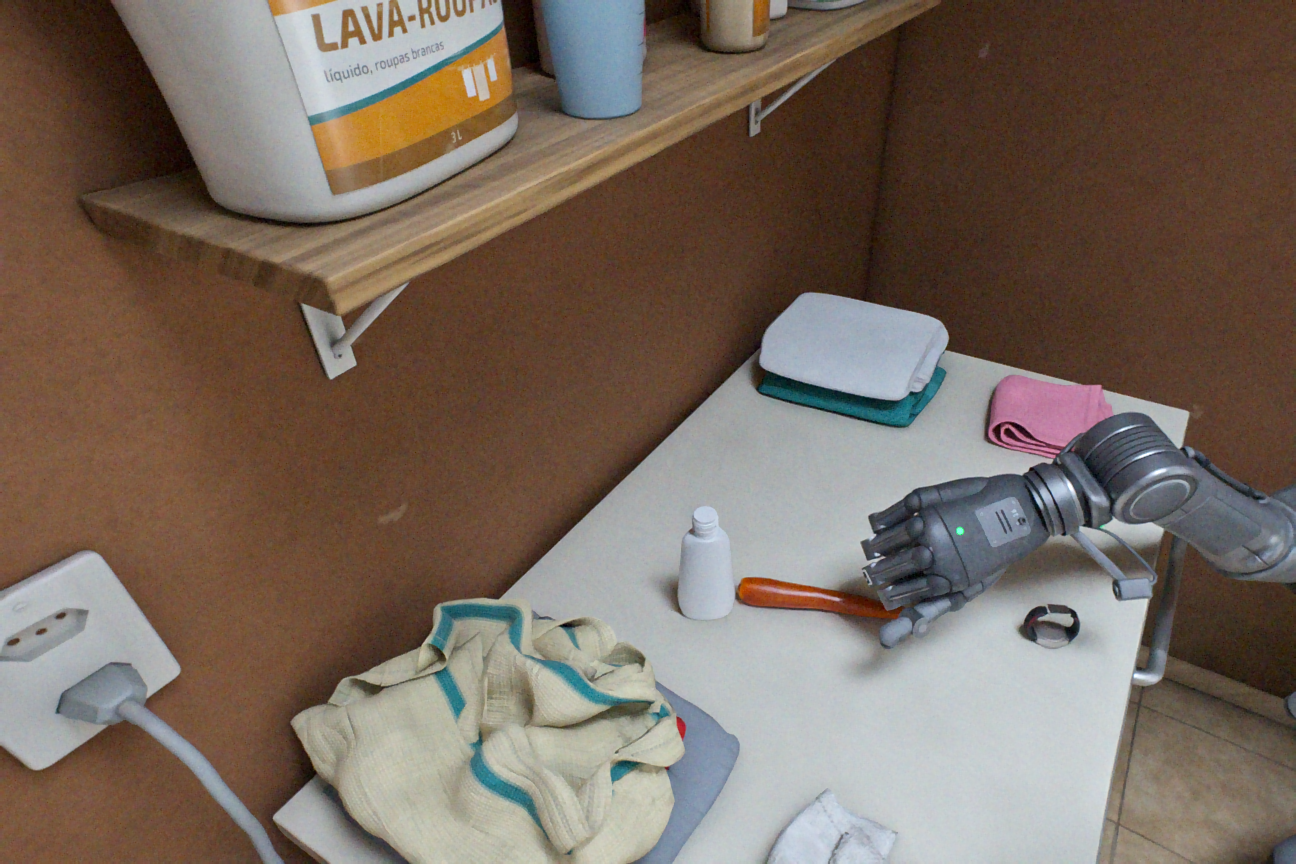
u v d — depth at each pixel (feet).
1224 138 3.910
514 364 2.462
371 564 2.212
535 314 2.474
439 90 1.336
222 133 1.191
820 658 2.488
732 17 2.084
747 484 3.153
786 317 3.706
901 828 2.066
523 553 2.829
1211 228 4.125
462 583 2.585
